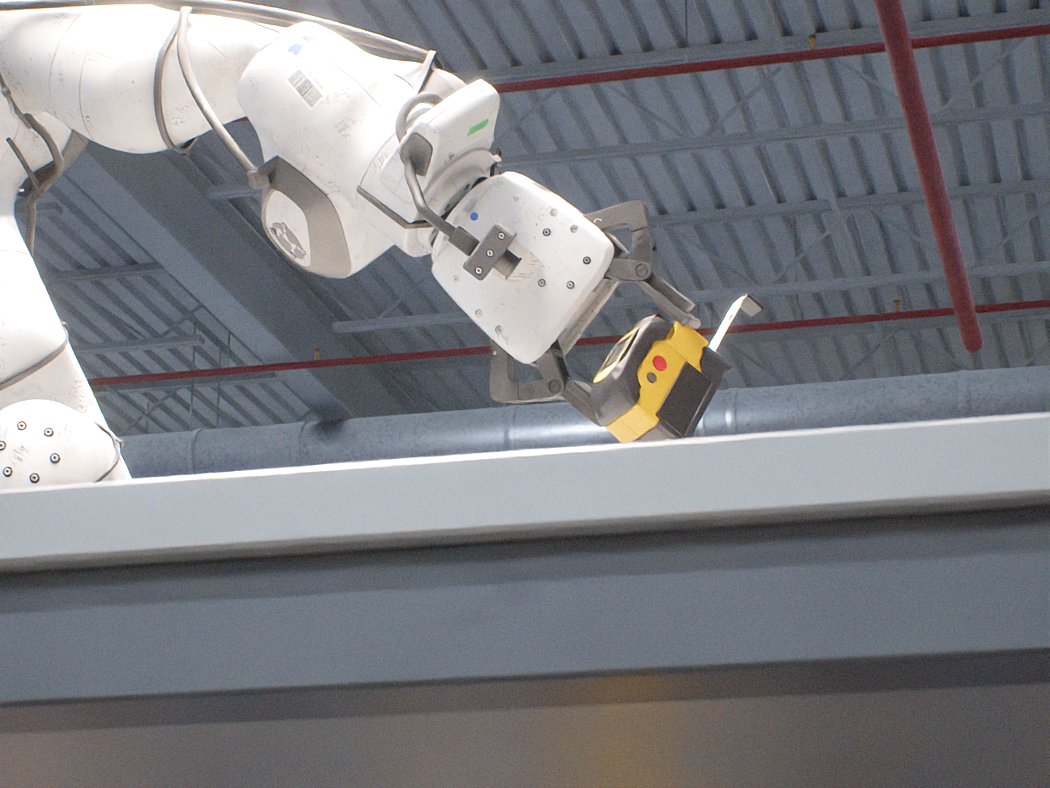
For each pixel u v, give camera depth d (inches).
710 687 29.40
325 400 558.56
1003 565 28.02
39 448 74.09
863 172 493.97
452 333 581.05
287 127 68.26
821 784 44.90
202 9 75.26
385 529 29.58
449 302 559.53
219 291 495.52
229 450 560.46
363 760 42.92
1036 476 27.82
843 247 527.92
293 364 530.44
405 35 436.98
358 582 29.90
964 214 510.89
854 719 39.44
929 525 28.37
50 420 74.63
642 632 28.84
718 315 570.80
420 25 435.93
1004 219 517.17
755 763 43.01
